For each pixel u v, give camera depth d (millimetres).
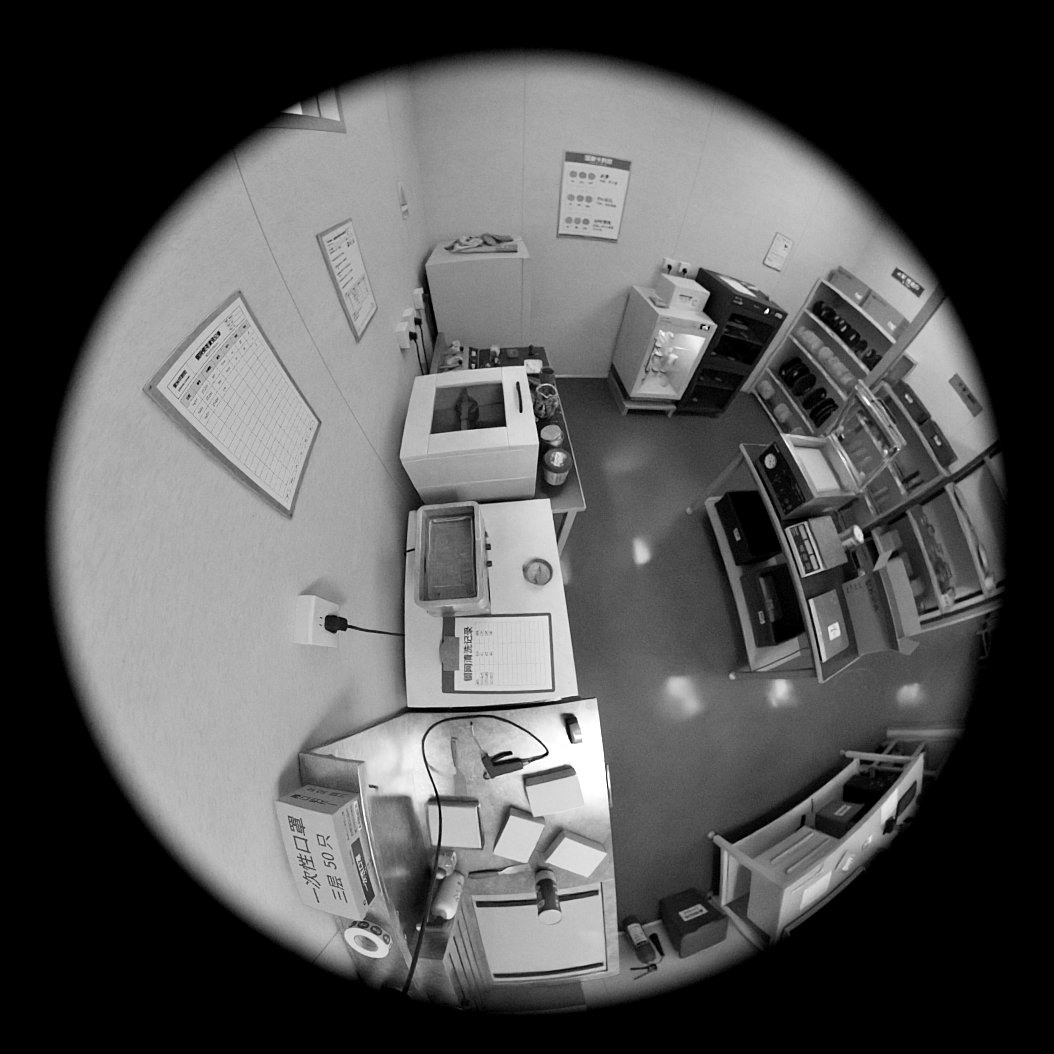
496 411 1110
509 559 903
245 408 294
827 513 1130
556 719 776
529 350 1556
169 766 105
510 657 778
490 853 577
